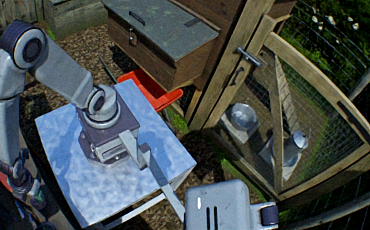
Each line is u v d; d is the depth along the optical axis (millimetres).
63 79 359
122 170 774
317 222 977
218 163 1703
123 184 740
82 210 633
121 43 1361
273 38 914
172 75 1127
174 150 879
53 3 1764
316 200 1553
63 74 352
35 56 247
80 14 2186
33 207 493
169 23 1108
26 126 1466
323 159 1852
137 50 1258
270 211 188
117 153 731
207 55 1259
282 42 889
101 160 691
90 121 609
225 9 1025
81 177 711
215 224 181
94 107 505
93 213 639
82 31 2380
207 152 1747
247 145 1875
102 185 716
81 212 627
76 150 772
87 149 743
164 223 1312
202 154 1726
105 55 2189
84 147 745
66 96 401
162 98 1713
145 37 1103
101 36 2381
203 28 1107
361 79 1835
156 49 1086
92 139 601
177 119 1887
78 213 621
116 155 747
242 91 2304
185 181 1549
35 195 370
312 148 2027
